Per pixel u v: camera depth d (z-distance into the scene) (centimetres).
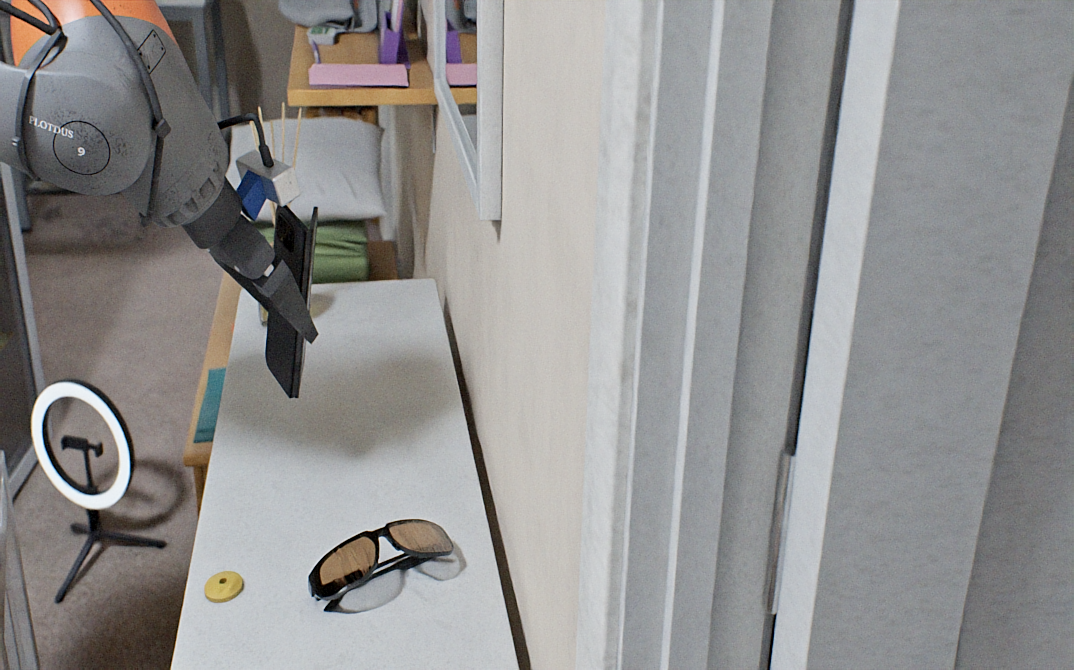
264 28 493.8
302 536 103.0
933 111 47.8
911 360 52.3
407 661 88.6
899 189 48.8
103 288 365.0
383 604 94.7
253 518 105.4
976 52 47.2
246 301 150.1
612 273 54.2
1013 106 48.6
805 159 52.2
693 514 56.8
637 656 61.0
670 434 56.2
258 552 100.7
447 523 105.5
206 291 366.1
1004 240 51.0
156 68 83.8
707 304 52.5
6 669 123.8
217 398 183.2
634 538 58.0
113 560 237.8
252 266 94.5
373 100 156.8
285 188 96.9
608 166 53.5
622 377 55.0
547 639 84.6
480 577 98.4
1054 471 58.7
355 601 95.0
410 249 251.6
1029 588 61.4
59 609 223.4
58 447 277.3
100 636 216.7
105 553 239.9
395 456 116.0
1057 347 55.7
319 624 92.2
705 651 60.4
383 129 244.4
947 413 53.9
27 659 158.8
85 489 231.9
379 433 120.1
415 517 106.3
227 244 95.1
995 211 50.3
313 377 131.2
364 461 114.9
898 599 57.7
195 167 89.6
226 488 109.8
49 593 227.7
